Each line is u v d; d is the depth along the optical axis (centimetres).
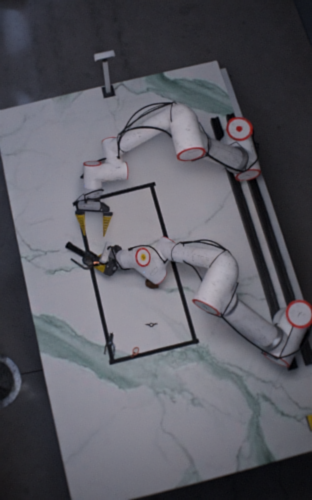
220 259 259.5
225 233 314.2
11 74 444.8
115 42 451.0
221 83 341.8
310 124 425.9
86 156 329.8
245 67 441.6
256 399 287.7
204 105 337.7
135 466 279.5
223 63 443.0
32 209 321.1
